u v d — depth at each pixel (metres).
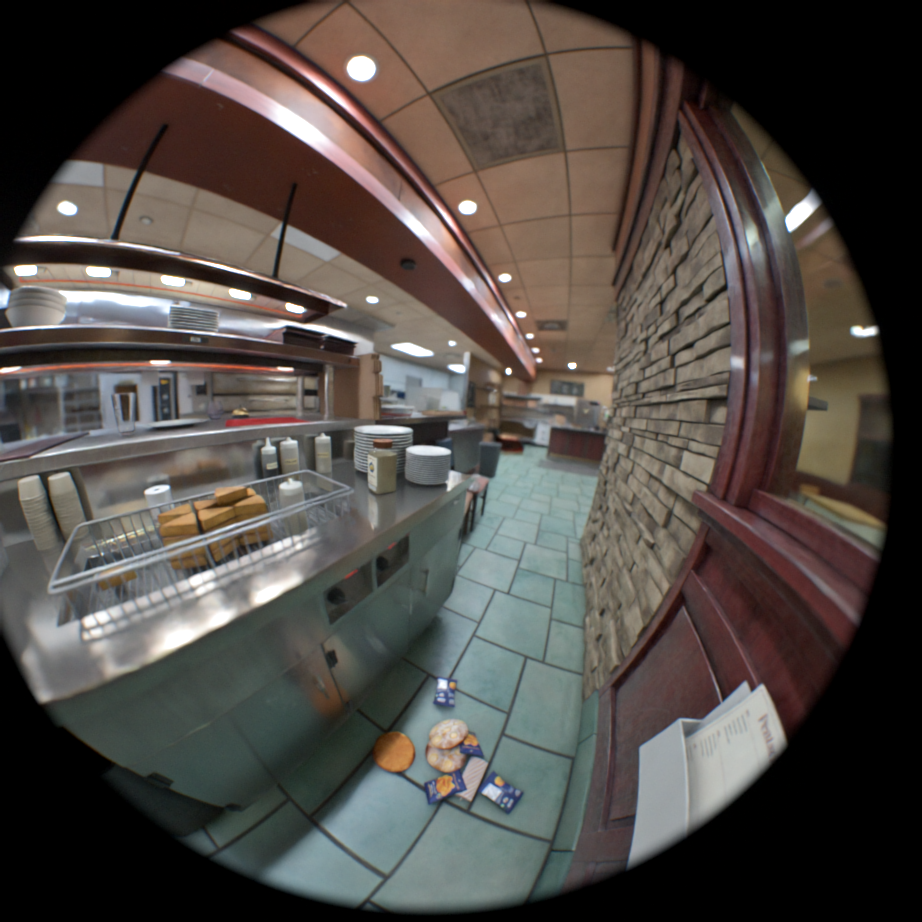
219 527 0.451
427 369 8.236
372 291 2.414
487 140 0.711
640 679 0.398
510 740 0.526
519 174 0.926
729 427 0.324
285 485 0.588
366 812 0.261
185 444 0.522
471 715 0.647
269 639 0.309
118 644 0.118
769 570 0.147
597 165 0.683
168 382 1.690
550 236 1.484
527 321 3.641
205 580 0.298
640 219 0.672
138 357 0.410
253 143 0.384
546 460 5.698
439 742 0.501
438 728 0.573
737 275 0.222
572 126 0.492
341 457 1.141
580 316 2.991
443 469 0.914
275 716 0.295
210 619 0.230
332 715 0.455
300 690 0.362
